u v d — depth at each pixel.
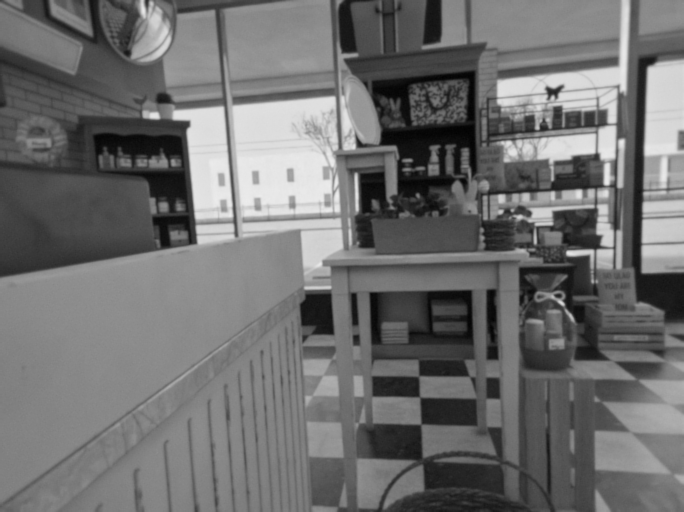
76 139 3.306
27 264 0.452
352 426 1.459
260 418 0.743
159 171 3.414
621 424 2.049
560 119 3.282
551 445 1.488
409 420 2.169
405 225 1.391
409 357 3.063
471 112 3.123
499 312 1.347
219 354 0.570
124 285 0.390
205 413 0.554
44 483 0.305
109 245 0.571
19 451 0.287
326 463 1.841
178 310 0.476
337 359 1.436
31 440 0.295
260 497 0.730
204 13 3.947
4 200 0.431
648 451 1.830
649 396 2.319
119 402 0.380
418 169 3.047
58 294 0.320
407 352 3.061
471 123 2.938
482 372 1.973
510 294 1.326
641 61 3.467
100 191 0.559
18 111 2.845
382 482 1.696
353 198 1.857
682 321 3.617
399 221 1.392
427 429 2.075
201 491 0.539
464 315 3.133
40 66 2.858
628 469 1.716
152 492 0.443
